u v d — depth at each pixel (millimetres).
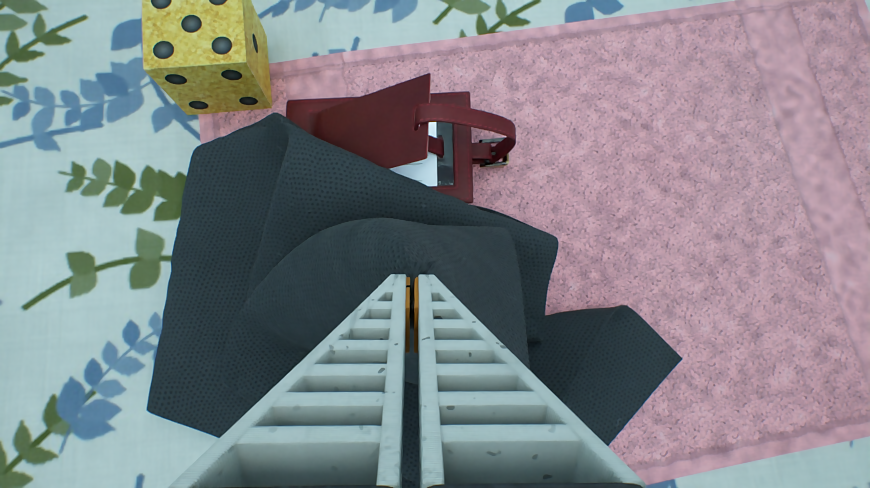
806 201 310
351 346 95
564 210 299
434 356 92
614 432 274
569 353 257
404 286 119
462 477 77
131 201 287
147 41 249
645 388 280
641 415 278
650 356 284
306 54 312
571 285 290
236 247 278
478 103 309
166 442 264
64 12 307
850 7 340
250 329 247
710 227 303
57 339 270
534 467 76
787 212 308
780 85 325
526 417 82
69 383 266
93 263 279
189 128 298
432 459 70
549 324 271
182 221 275
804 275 301
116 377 268
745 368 287
